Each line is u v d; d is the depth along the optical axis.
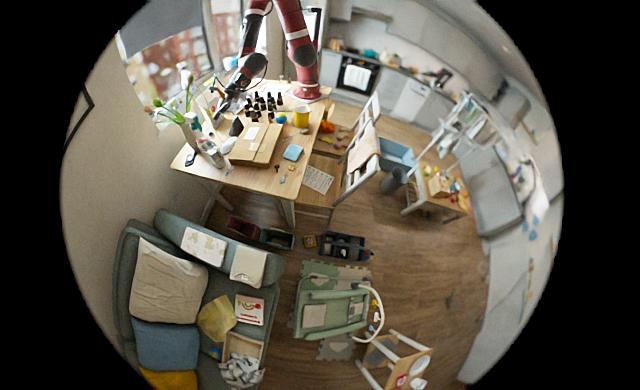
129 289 0.183
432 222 1.325
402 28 0.908
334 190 0.881
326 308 0.680
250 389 0.248
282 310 0.879
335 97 2.217
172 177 0.685
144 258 0.276
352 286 0.821
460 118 0.910
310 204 0.826
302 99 0.831
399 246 1.184
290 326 0.811
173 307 0.314
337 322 0.664
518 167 0.662
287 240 1.095
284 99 0.837
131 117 0.270
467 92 1.315
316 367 0.622
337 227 1.236
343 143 1.051
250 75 0.434
